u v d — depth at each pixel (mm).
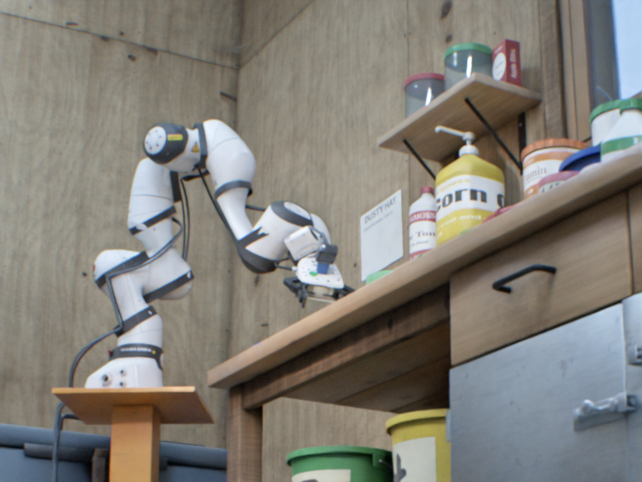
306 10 4126
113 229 4212
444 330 2446
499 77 2966
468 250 2026
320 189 3902
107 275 3057
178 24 4462
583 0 2862
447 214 2935
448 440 2069
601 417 1755
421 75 3152
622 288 1744
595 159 2165
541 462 1865
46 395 4004
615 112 2462
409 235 3428
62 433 3285
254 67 4445
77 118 4197
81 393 2932
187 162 3075
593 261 1802
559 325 1868
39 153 4106
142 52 4366
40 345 4017
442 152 3252
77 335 4090
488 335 2008
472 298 2056
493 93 2922
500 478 1947
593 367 1783
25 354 3986
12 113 4073
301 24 4147
